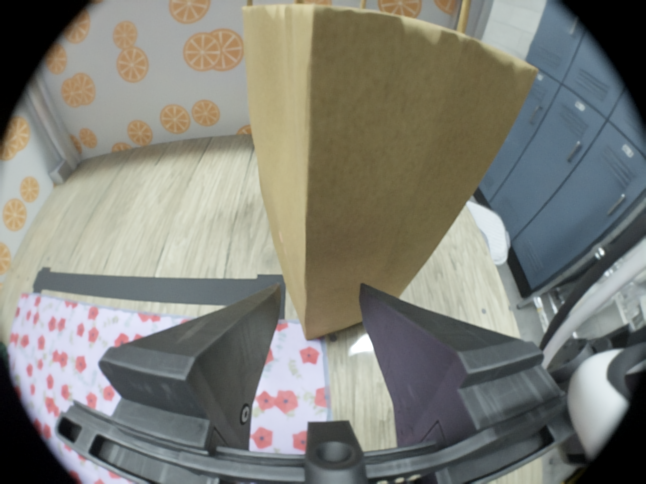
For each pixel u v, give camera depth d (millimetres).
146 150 366
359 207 80
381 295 97
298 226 105
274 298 102
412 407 64
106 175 325
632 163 386
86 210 277
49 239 239
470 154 80
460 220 313
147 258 243
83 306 196
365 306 107
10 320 152
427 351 59
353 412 177
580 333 915
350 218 83
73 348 166
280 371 193
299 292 147
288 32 64
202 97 325
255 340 80
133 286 221
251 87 157
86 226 260
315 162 60
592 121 526
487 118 66
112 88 264
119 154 362
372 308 99
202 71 288
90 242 246
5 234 186
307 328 178
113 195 297
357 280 132
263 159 177
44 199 283
